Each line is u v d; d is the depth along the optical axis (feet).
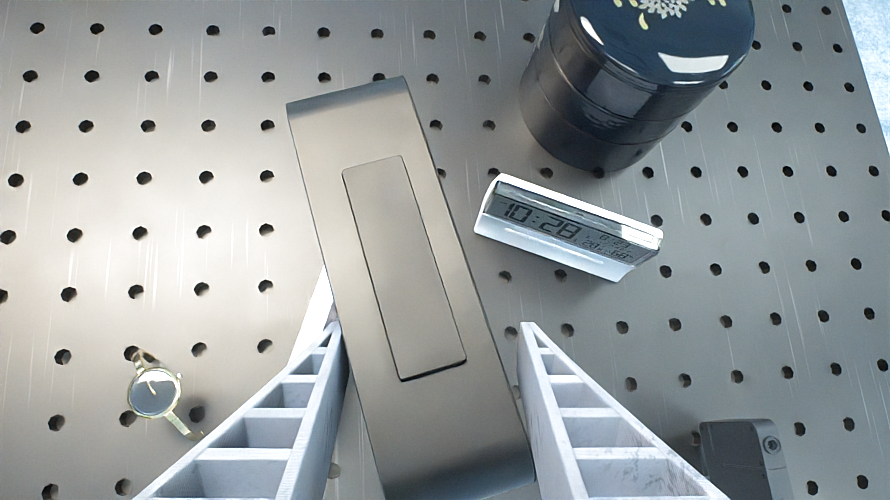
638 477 0.365
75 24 1.695
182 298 1.525
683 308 1.712
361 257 0.512
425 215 0.527
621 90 1.394
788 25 2.070
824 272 1.812
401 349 0.479
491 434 0.465
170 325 1.502
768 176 1.880
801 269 1.803
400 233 0.514
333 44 1.793
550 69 1.546
